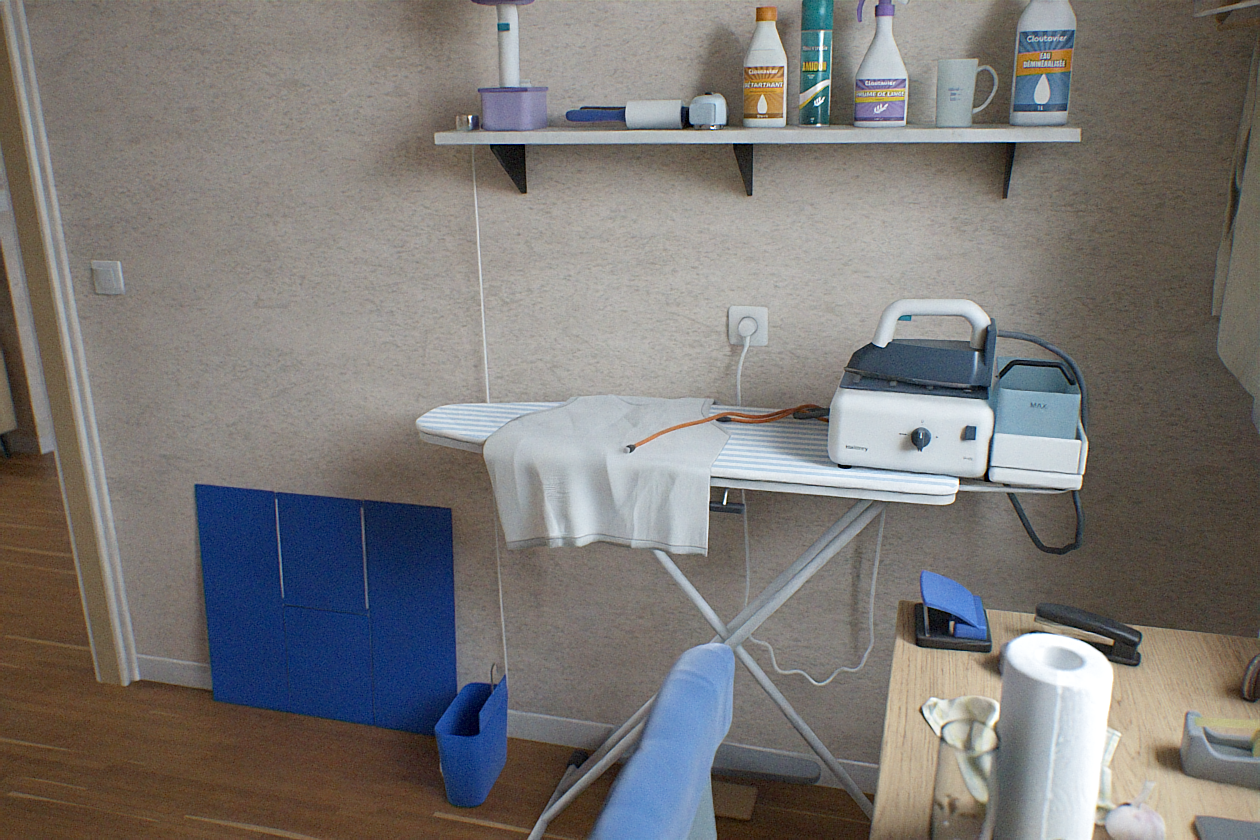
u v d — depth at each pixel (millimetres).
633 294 2243
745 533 2284
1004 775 1104
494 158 2241
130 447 2734
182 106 2410
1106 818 1159
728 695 1293
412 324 2407
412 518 2550
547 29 2133
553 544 1928
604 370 2310
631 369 2292
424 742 2638
